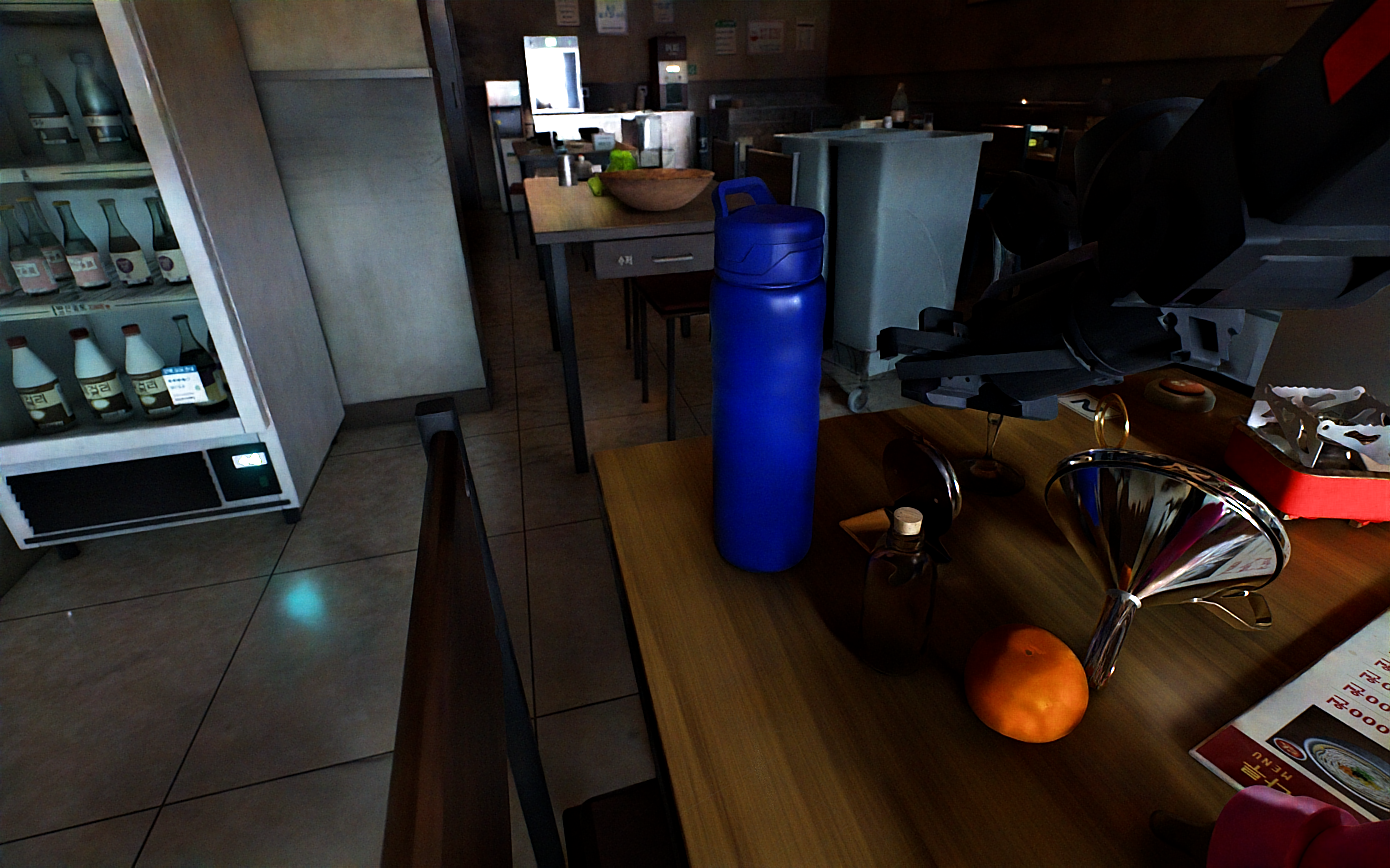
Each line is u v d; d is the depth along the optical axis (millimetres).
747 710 371
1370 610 428
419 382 2317
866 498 558
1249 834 249
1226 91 217
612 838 566
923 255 2229
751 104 6766
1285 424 523
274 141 1924
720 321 403
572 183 2450
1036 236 372
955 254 2316
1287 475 503
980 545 498
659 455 632
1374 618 417
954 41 4951
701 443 651
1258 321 2253
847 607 442
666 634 424
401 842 181
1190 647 404
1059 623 424
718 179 2637
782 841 306
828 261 2388
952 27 4951
